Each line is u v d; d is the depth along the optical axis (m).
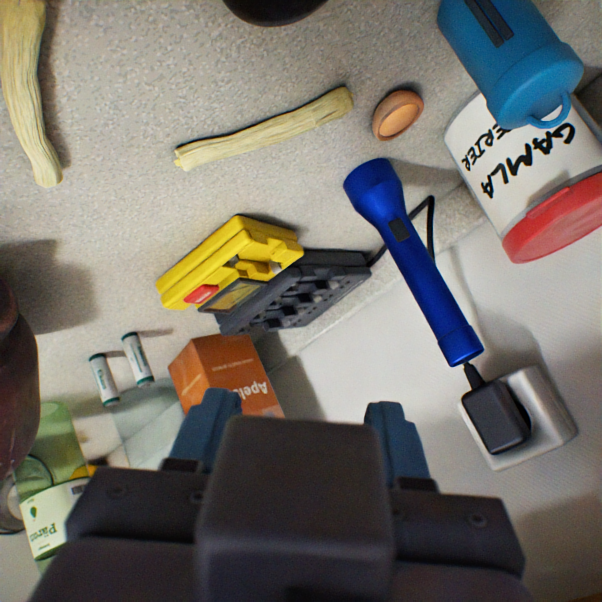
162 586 0.105
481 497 0.135
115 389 0.514
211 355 0.589
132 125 0.286
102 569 0.108
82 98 0.258
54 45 0.229
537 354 0.499
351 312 0.602
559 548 0.492
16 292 0.376
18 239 0.328
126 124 0.283
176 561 0.111
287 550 0.090
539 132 0.368
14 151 0.269
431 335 0.561
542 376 0.487
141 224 0.367
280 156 0.364
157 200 0.351
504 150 0.378
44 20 0.205
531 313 0.502
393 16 0.295
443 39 0.328
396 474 0.151
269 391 0.604
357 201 0.419
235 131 0.324
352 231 0.518
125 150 0.300
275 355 0.668
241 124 0.320
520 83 0.267
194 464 0.147
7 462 0.351
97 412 0.678
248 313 0.512
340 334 0.629
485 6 0.277
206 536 0.090
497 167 0.383
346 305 0.604
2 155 0.268
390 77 0.339
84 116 0.268
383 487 0.103
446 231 0.532
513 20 0.273
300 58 0.293
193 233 0.404
